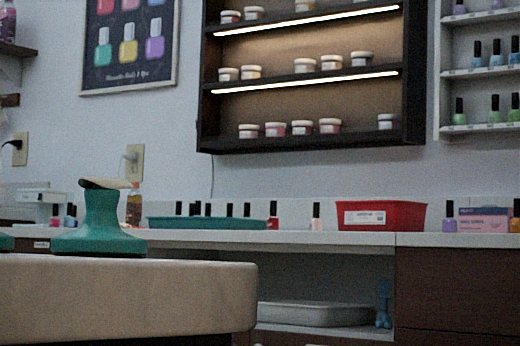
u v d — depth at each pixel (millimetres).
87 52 3396
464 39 2474
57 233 2858
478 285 2017
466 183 2440
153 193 3126
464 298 2033
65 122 3439
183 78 3099
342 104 2688
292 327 2325
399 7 2565
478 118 2425
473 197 2404
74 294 334
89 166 3333
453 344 2037
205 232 2496
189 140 3053
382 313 2395
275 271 2744
